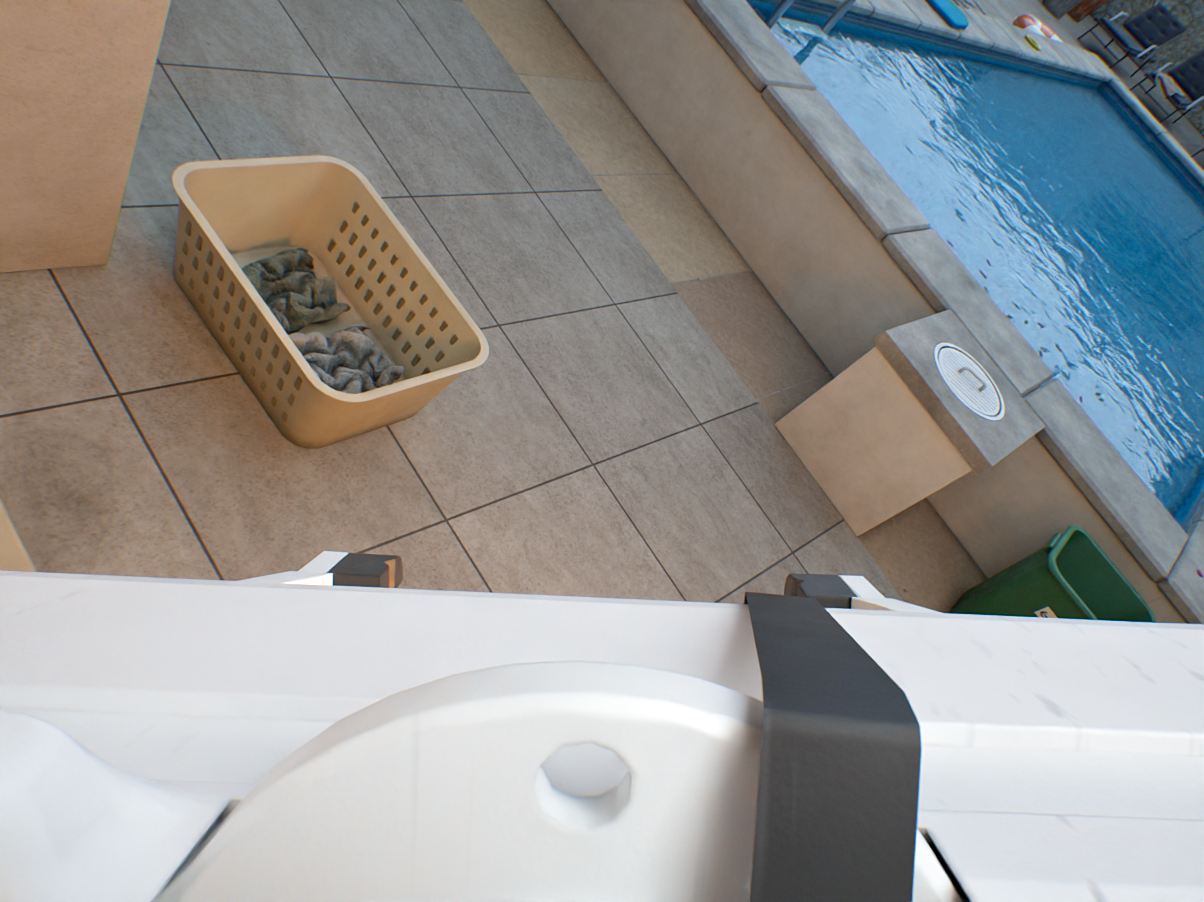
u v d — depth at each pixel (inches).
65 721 3.21
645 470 86.83
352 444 69.28
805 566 92.58
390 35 103.88
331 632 3.96
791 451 102.89
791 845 2.13
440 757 2.25
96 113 53.61
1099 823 2.73
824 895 2.11
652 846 2.30
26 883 1.99
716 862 2.31
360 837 2.28
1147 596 99.94
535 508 76.19
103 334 62.62
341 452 68.31
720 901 2.33
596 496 81.10
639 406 91.79
